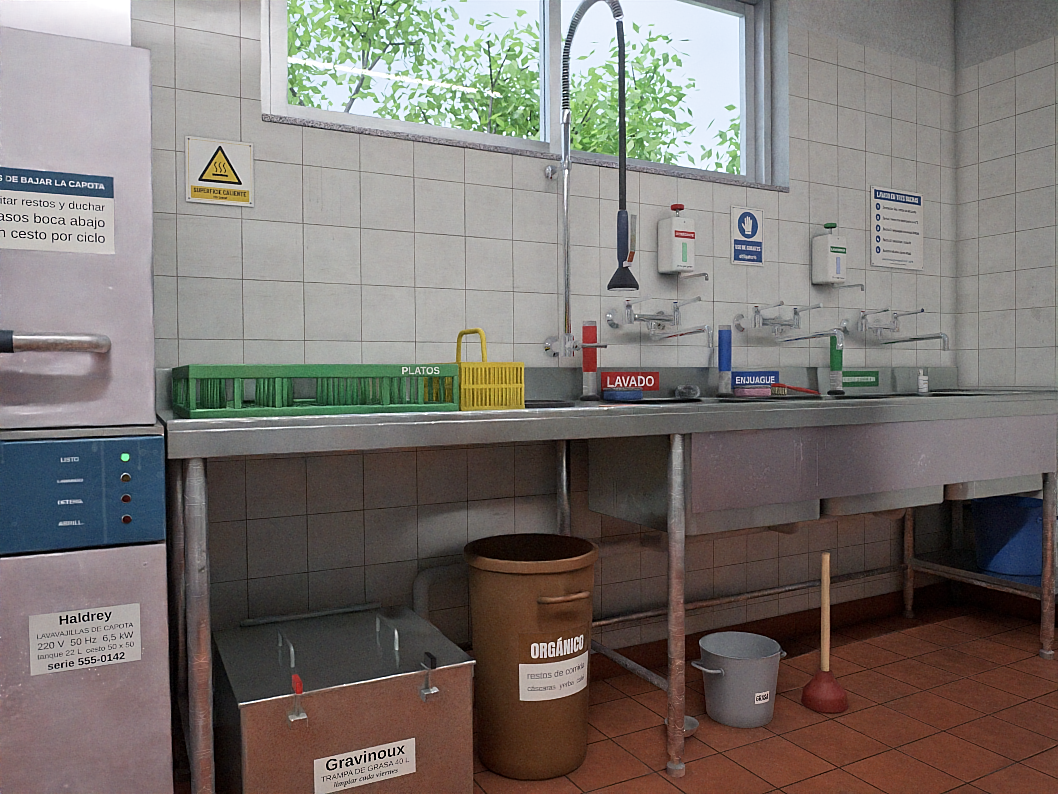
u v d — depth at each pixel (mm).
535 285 2325
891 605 3075
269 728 1431
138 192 1228
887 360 3046
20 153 1153
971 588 3186
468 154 2218
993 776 1829
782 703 2264
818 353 2871
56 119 1174
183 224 1880
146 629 1225
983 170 3116
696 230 2599
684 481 1850
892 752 1958
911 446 2200
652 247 2518
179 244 1877
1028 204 2961
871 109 2981
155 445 1223
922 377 3000
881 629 2908
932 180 3154
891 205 3033
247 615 1965
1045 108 2895
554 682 1829
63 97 1177
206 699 1367
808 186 2833
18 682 1146
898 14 3045
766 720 2122
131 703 1217
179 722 1836
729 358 2550
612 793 1783
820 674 2237
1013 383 3028
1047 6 2877
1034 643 2729
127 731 1214
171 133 1864
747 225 2694
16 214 1152
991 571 2805
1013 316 3023
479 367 1643
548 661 1820
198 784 1364
